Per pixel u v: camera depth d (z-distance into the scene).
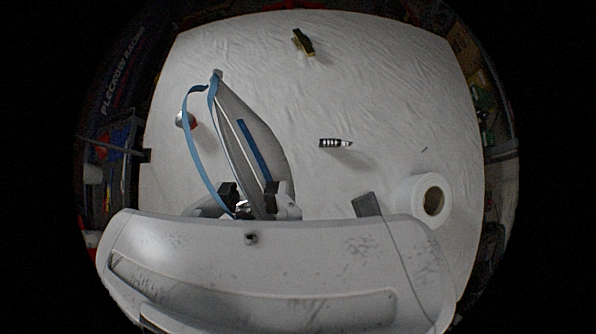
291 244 0.073
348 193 0.515
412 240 0.066
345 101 0.545
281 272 0.062
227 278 0.059
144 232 0.075
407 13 0.902
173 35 1.735
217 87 0.116
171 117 0.587
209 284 0.056
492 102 0.591
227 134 0.146
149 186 0.565
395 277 0.054
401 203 0.454
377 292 0.053
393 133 0.524
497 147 0.473
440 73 0.535
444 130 0.511
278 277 0.060
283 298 0.055
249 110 0.166
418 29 0.565
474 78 0.675
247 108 0.164
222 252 0.070
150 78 1.553
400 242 0.067
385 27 0.573
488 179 0.794
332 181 0.522
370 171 0.517
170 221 0.084
